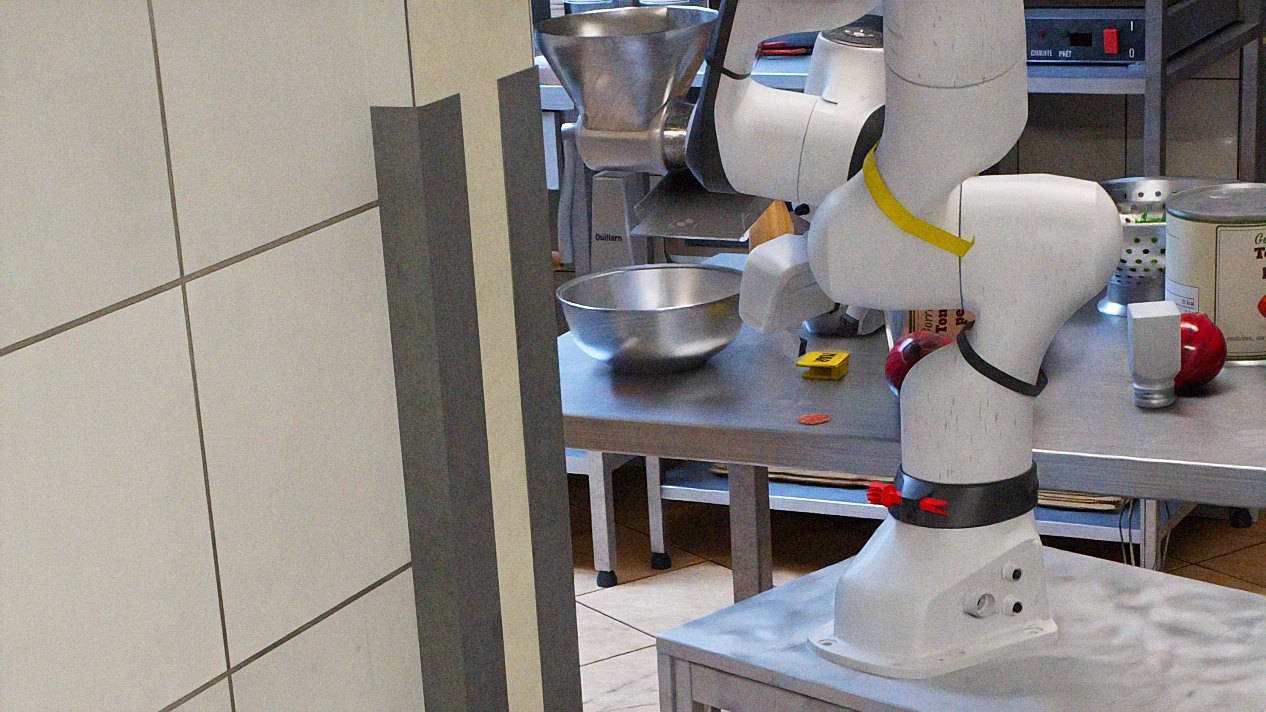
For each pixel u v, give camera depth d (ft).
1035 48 15.276
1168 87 14.813
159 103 4.380
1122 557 16.814
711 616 8.451
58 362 4.245
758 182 8.468
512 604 5.346
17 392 4.172
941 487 7.958
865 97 8.422
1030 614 8.099
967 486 7.940
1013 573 7.974
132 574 4.465
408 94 4.844
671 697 8.374
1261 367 9.571
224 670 4.713
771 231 11.310
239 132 4.568
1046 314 7.768
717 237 10.170
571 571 5.522
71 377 4.275
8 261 4.120
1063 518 15.904
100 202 4.285
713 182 8.521
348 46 4.807
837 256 7.801
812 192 8.433
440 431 5.051
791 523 17.855
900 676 7.879
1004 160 17.181
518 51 5.118
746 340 10.402
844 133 8.341
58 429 4.264
